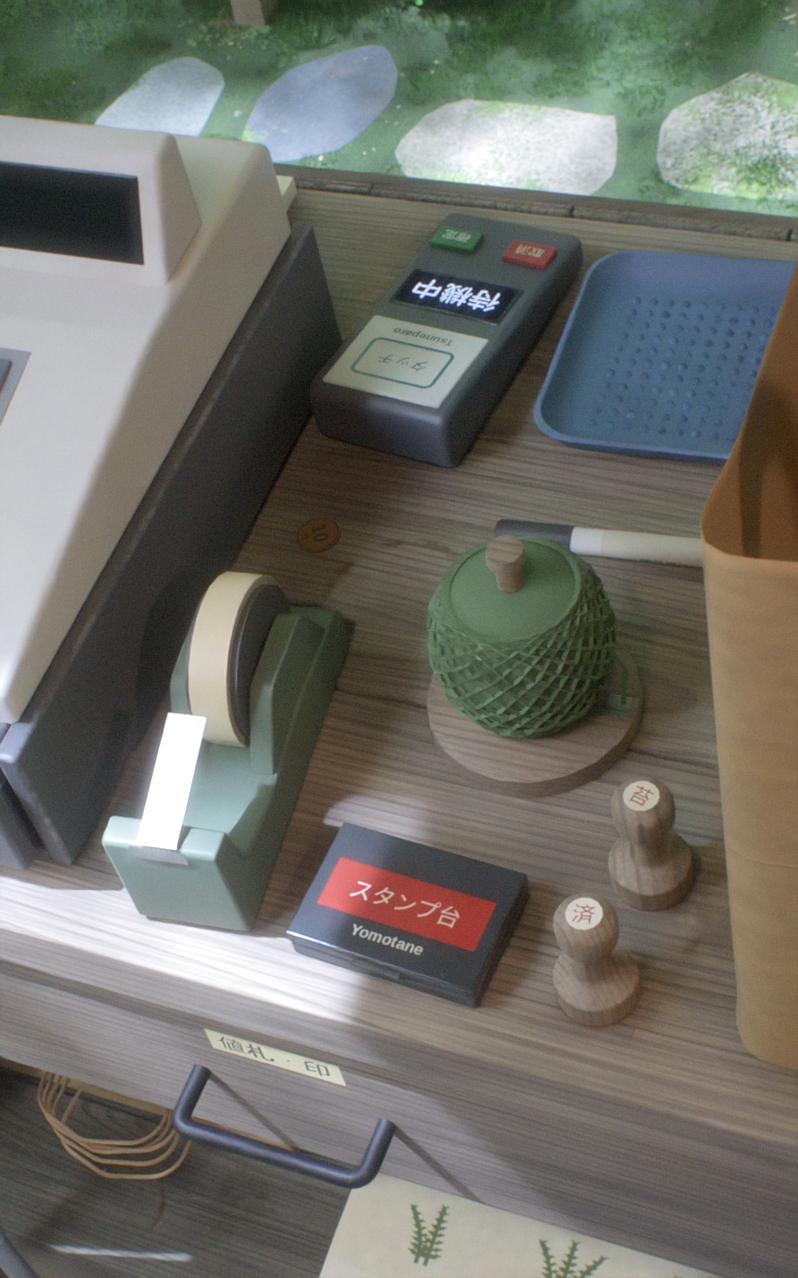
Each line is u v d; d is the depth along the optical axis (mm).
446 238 1134
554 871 927
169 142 943
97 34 2816
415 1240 1460
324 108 2618
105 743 982
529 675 898
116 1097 1579
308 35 2712
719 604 618
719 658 641
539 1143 941
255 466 1067
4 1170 1575
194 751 904
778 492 701
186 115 2671
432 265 1125
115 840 905
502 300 1093
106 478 942
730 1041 862
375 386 1062
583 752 940
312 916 919
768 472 677
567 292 1133
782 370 667
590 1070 868
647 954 893
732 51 2514
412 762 977
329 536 1066
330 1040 930
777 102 2443
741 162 2398
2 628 915
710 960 885
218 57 2728
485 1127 951
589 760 939
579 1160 939
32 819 951
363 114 2595
